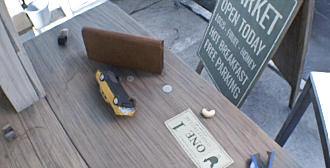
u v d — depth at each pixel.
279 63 1.684
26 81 0.596
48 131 0.596
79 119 0.619
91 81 0.690
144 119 0.621
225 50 1.532
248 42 1.347
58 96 0.661
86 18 0.855
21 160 0.548
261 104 1.772
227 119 0.619
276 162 0.548
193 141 0.585
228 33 1.492
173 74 0.703
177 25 2.273
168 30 2.233
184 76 0.699
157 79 0.693
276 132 1.637
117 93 0.610
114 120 0.619
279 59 1.658
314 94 0.718
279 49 1.594
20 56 0.547
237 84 1.458
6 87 0.565
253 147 0.573
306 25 1.135
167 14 2.369
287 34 1.405
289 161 0.548
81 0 2.393
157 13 2.380
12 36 0.505
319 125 0.671
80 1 2.383
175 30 2.233
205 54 1.728
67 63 0.731
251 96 1.814
